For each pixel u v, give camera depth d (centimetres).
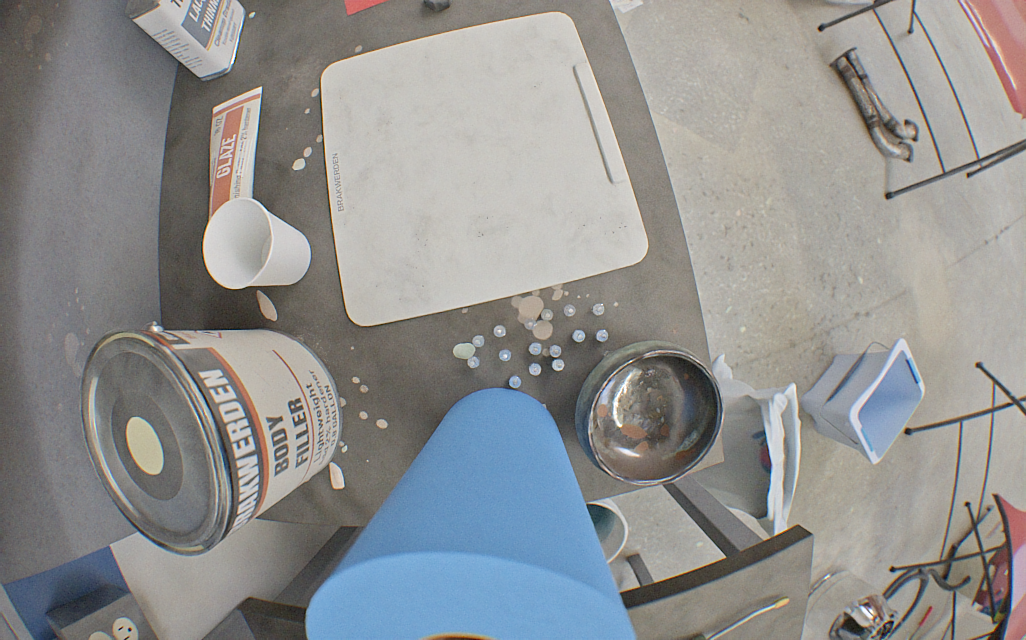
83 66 27.6
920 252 126.6
